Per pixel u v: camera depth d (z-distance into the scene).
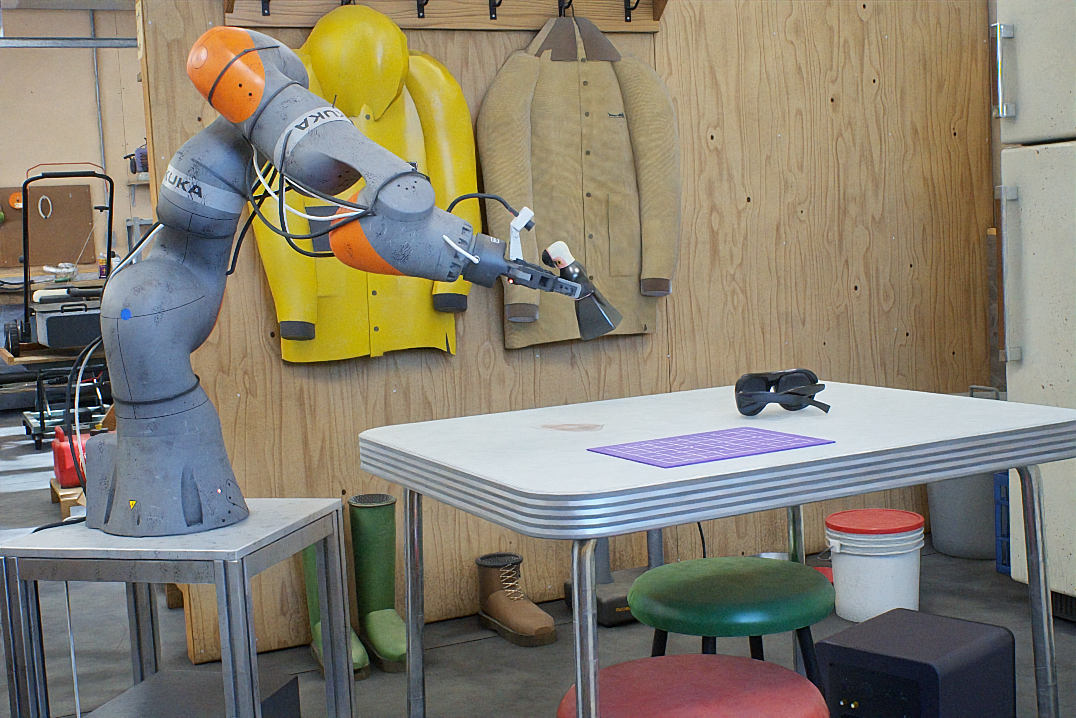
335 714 2.412
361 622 3.365
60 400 9.447
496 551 3.622
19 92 9.393
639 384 3.776
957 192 4.213
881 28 4.052
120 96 9.680
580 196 3.545
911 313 4.165
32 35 9.406
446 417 3.539
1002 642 2.301
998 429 1.622
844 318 4.059
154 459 2.178
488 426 1.897
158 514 2.163
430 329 3.415
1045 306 3.131
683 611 1.975
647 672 1.666
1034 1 3.077
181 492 2.179
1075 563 3.116
